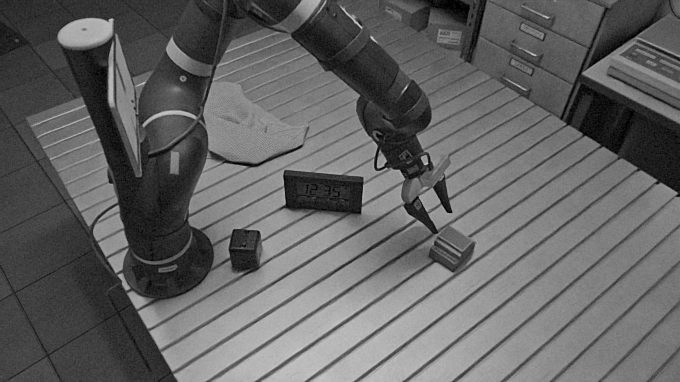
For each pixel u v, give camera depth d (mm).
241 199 1413
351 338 1145
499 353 1124
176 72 1093
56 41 3283
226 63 1837
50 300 2056
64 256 2196
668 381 1084
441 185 1239
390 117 987
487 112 1663
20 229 2289
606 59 1763
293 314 1183
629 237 1348
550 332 1157
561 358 1117
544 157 1527
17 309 2028
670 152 2245
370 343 1138
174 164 1007
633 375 1092
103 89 868
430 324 1170
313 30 875
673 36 1693
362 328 1161
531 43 1940
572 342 1141
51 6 3571
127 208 1068
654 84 1593
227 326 1163
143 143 987
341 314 1184
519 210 1392
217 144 1498
